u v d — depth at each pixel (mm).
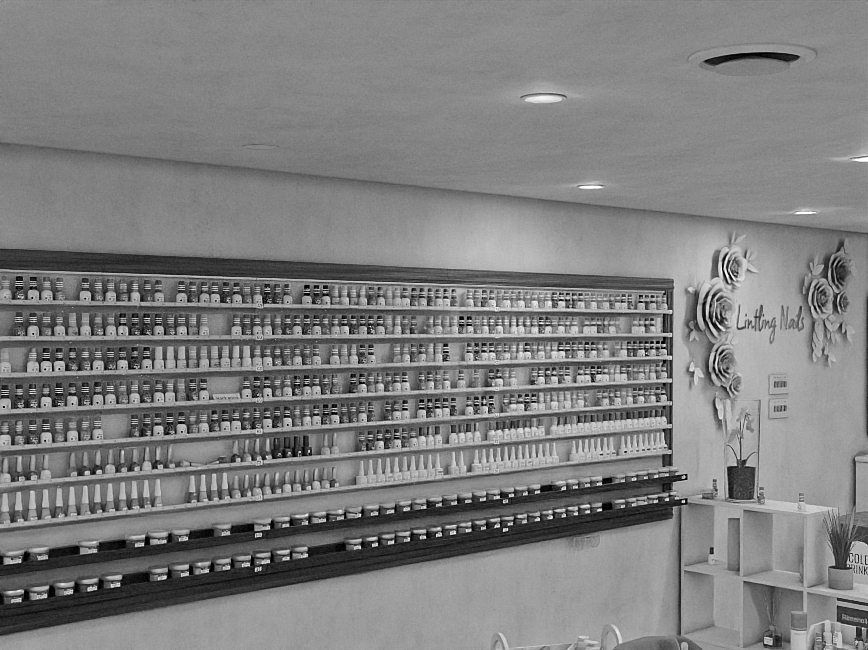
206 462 3579
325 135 3019
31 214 3225
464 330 4228
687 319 5172
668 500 4930
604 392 4754
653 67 2202
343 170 3714
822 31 1926
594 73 2257
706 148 3217
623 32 1938
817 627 4084
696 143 3128
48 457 3220
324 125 2866
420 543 4010
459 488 4268
